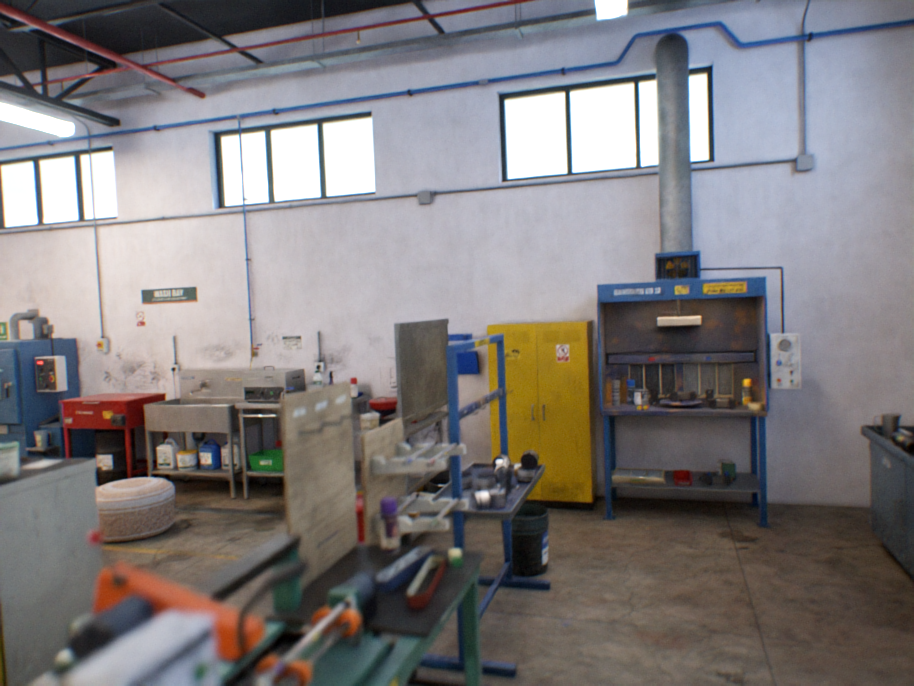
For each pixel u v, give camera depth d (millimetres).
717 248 5624
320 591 2228
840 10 5262
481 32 5581
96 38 6656
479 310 6247
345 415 2577
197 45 6939
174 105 7063
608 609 3820
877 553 4469
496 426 5781
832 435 5461
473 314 6266
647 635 3507
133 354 7409
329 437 2451
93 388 7596
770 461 5607
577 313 5990
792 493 5573
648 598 3939
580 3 5821
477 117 6142
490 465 4157
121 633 1281
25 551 3008
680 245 5404
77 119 7217
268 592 4244
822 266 5407
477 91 6128
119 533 5278
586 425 5559
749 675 3101
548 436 5656
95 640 1229
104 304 7481
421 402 5026
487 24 6064
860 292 5341
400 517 2771
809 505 5531
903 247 5237
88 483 3343
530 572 4315
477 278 6234
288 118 6691
